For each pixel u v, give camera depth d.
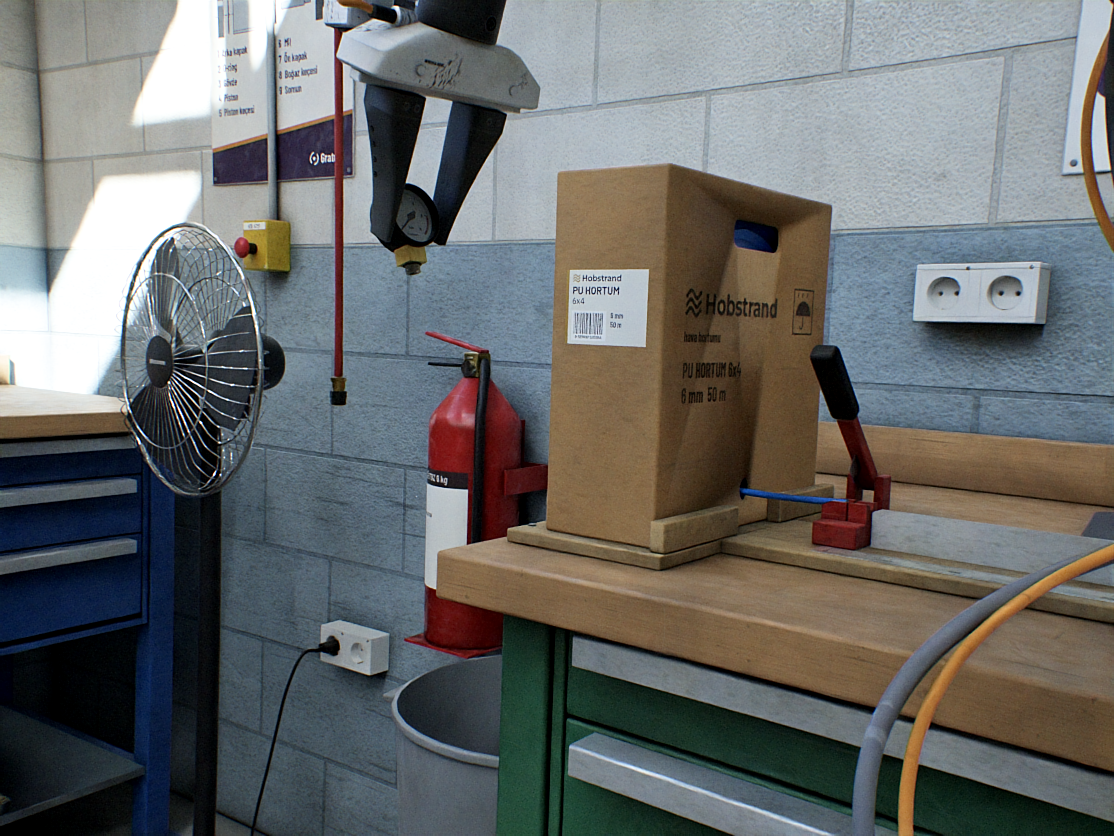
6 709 2.476
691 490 0.887
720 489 0.926
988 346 1.330
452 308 1.865
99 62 2.449
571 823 0.872
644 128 1.607
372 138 0.635
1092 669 0.628
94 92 2.470
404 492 1.965
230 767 2.328
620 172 0.845
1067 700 0.594
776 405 0.998
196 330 2.313
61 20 2.523
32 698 2.712
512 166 1.764
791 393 1.021
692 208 0.848
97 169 2.488
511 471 1.679
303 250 2.090
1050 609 0.751
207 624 1.717
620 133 1.633
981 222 1.327
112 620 2.118
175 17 2.275
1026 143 1.293
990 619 0.358
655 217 0.828
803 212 1.005
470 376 1.707
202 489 1.645
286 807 2.221
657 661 0.771
